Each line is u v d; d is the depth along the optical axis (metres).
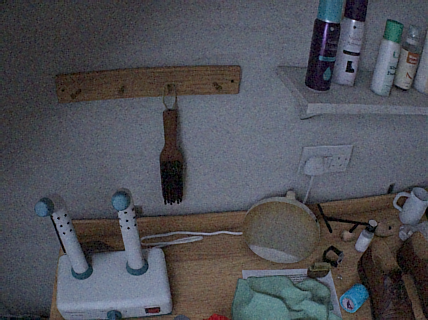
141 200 0.845
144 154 0.765
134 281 0.666
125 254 0.722
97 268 0.683
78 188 0.793
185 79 0.656
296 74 0.649
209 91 0.680
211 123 0.744
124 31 0.593
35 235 0.869
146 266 0.691
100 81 0.628
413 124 0.837
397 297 0.645
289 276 0.784
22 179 0.750
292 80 0.622
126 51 0.618
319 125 0.791
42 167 0.740
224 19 0.610
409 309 0.634
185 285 0.755
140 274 0.680
